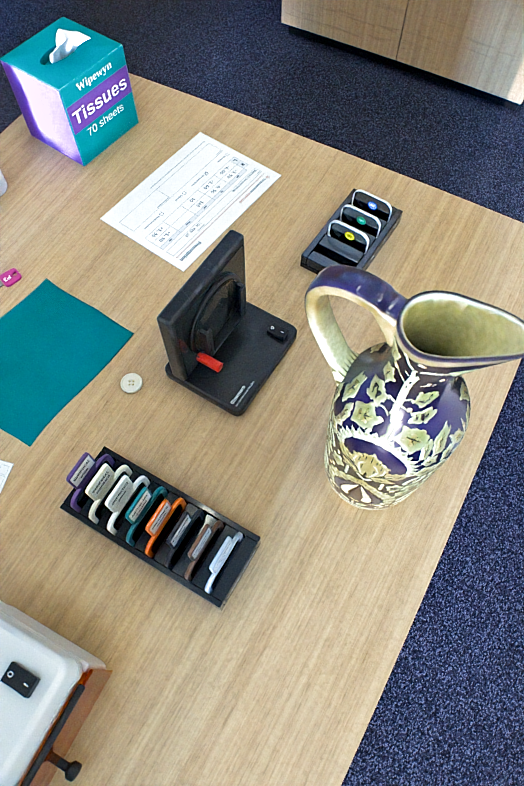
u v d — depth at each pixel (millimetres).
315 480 617
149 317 707
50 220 775
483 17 1703
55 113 754
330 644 547
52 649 448
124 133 845
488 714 1155
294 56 2065
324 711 521
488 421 647
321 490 613
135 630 552
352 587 570
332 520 599
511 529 1322
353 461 483
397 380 405
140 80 902
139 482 561
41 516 600
